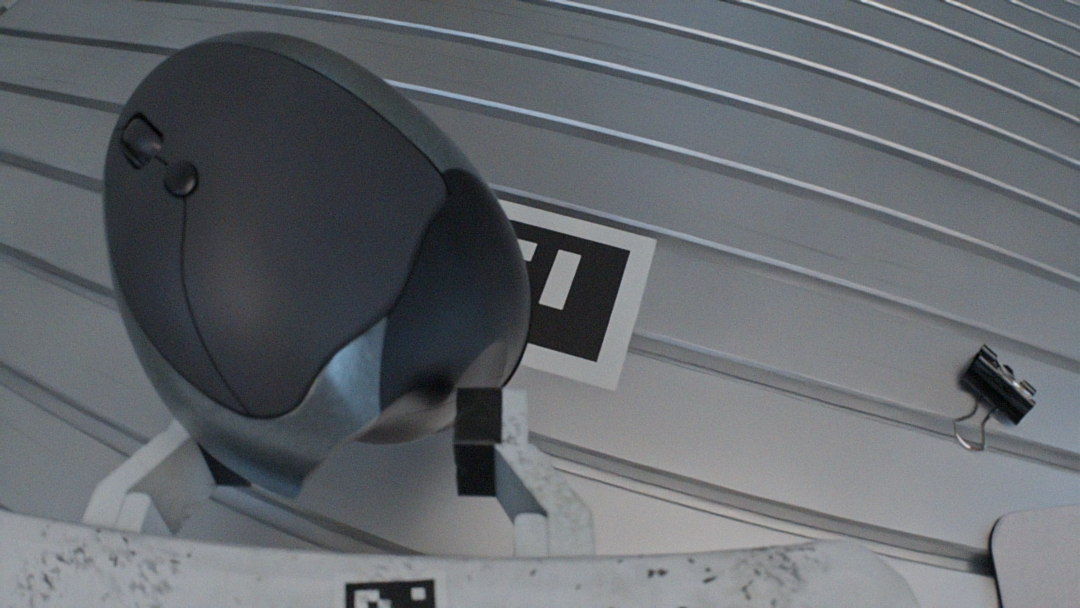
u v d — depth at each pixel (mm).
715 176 323
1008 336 278
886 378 263
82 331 260
